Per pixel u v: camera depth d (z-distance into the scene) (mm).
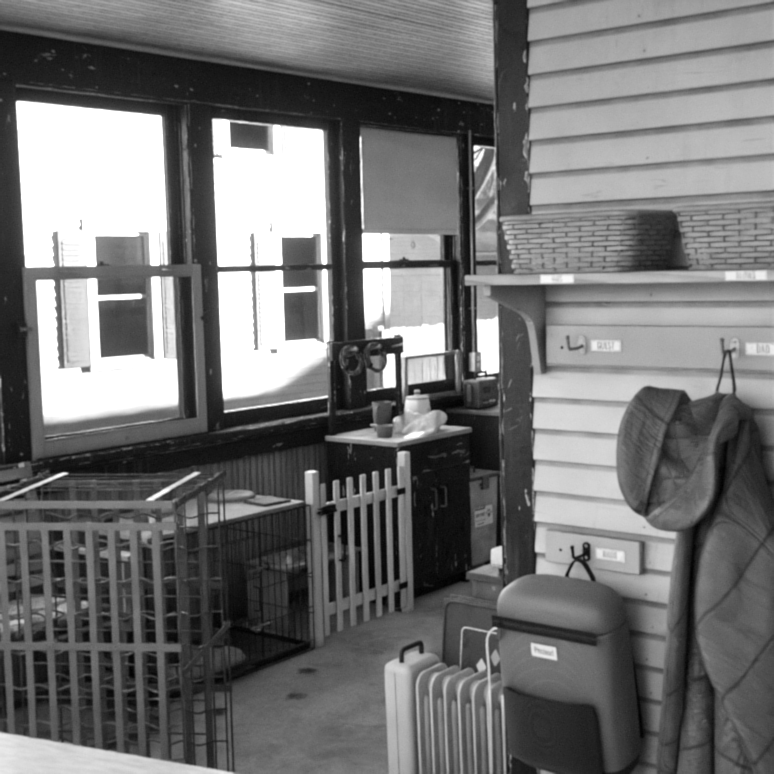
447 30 5197
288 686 5017
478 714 3142
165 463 5581
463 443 6471
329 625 5575
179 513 3809
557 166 2684
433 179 7087
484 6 4753
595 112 2621
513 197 2758
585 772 2559
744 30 2405
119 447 5355
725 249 2224
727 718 2391
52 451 5105
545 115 2697
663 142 2531
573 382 2711
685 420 2394
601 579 2711
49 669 3388
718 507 2362
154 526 3304
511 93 2738
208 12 4730
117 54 5307
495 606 3421
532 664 2601
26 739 2563
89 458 5205
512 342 2794
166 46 5424
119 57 5316
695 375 2535
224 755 4325
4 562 3375
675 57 2502
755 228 2179
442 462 6334
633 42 2552
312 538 5476
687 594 2387
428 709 3254
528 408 2783
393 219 6822
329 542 6249
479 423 7088
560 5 2653
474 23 5074
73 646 3369
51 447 5100
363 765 4206
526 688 2624
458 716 3159
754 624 2357
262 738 4471
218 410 5844
